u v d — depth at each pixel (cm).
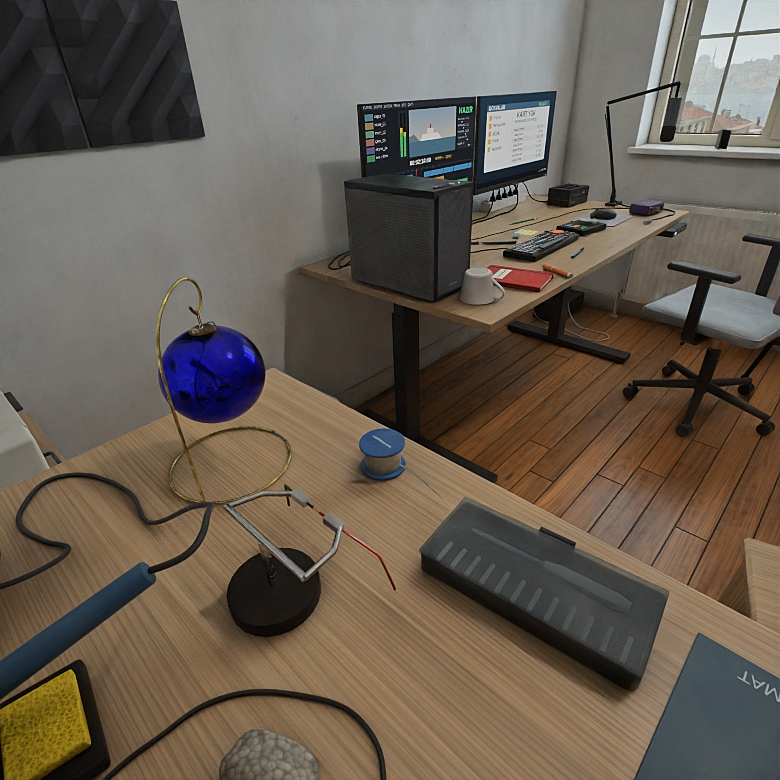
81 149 118.9
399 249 138.7
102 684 33.8
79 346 133.2
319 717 31.5
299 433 57.9
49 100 110.5
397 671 33.8
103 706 32.6
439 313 136.0
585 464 186.3
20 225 115.2
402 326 169.4
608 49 254.0
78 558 43.3
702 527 158.1
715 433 199.3
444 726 30.8
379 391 234.8
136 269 137.2
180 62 125.4
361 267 152.9
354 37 162.4
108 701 32.8
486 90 219.2
